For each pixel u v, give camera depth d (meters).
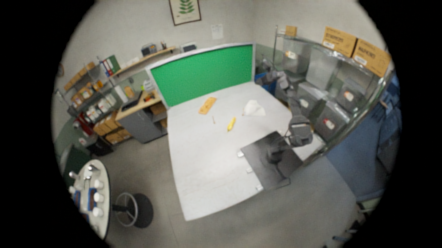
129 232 0.675
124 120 1.292
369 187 0.661
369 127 1.452
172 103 1.299
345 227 0.468
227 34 1.738
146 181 1.337
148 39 1.236
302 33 1.007
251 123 1.044
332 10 0.482
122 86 1.473
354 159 1.134
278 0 0.965
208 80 1.307
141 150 1.754
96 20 0.512
